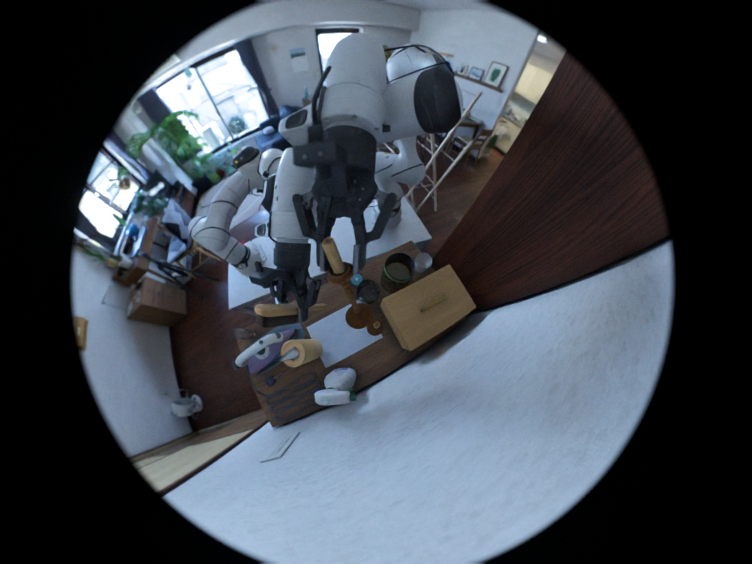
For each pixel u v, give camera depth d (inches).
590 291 5.68
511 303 15.63
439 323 17.37
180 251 41.41
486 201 12.72
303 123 4.99
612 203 3.54
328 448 8.50
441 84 4.37
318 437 10.75
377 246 31.74
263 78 48.41
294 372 19.40
